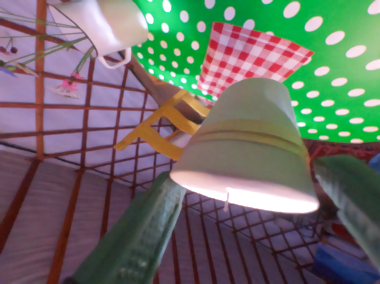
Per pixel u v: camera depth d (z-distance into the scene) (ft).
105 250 0.169
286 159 0.180
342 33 0.569
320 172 0.200
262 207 0.275
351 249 6.547
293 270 7.428
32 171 3.524
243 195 0.232
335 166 0.167
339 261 7.314
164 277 4.042
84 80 3.858
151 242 0.206
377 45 0.555
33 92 3.322
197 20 0.774
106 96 4.685
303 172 0.180
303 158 0.201
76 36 0.881
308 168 0.208
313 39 0.625
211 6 0.688
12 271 2.173
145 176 7.208
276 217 8.630
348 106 0.816
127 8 0.821
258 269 6.557
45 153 4.109
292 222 9.035
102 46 0.831
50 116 3.819
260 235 8.775
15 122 3.338
